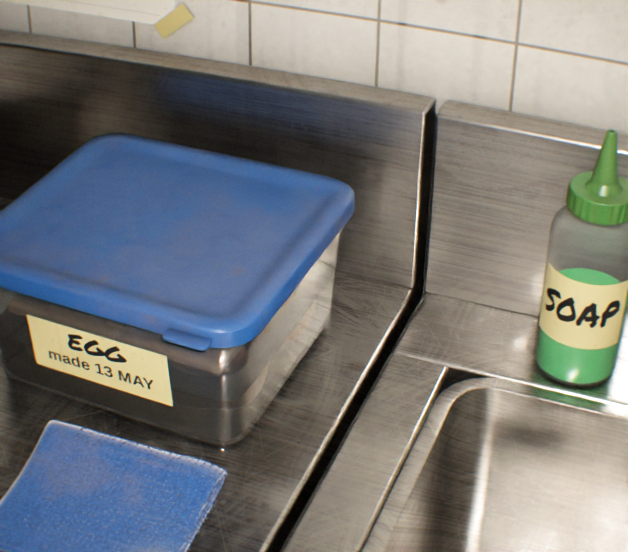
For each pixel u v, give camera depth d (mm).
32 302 783
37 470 706
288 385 801
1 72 931
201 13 870
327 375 810
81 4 903
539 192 813
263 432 761
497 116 809
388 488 720
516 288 863
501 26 790
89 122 925
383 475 729
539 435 811
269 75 860
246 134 877
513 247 845
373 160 849
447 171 832
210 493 697
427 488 772
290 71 870
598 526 836
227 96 865
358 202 873
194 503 688
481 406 812
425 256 914
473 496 862
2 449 740
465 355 831
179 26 881
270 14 850
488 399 809
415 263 885
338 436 774
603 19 759
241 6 855
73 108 924
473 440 830
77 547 656
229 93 863
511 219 833
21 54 914
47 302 784
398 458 742
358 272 908
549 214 820
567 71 789
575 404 788
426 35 814
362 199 871
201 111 881
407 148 834
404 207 861
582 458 808
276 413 776
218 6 861
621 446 790
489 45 801
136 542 660
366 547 679
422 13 806
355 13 825
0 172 990
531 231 832
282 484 721
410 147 832
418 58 826
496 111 816
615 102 788
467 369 820
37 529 666
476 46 805
